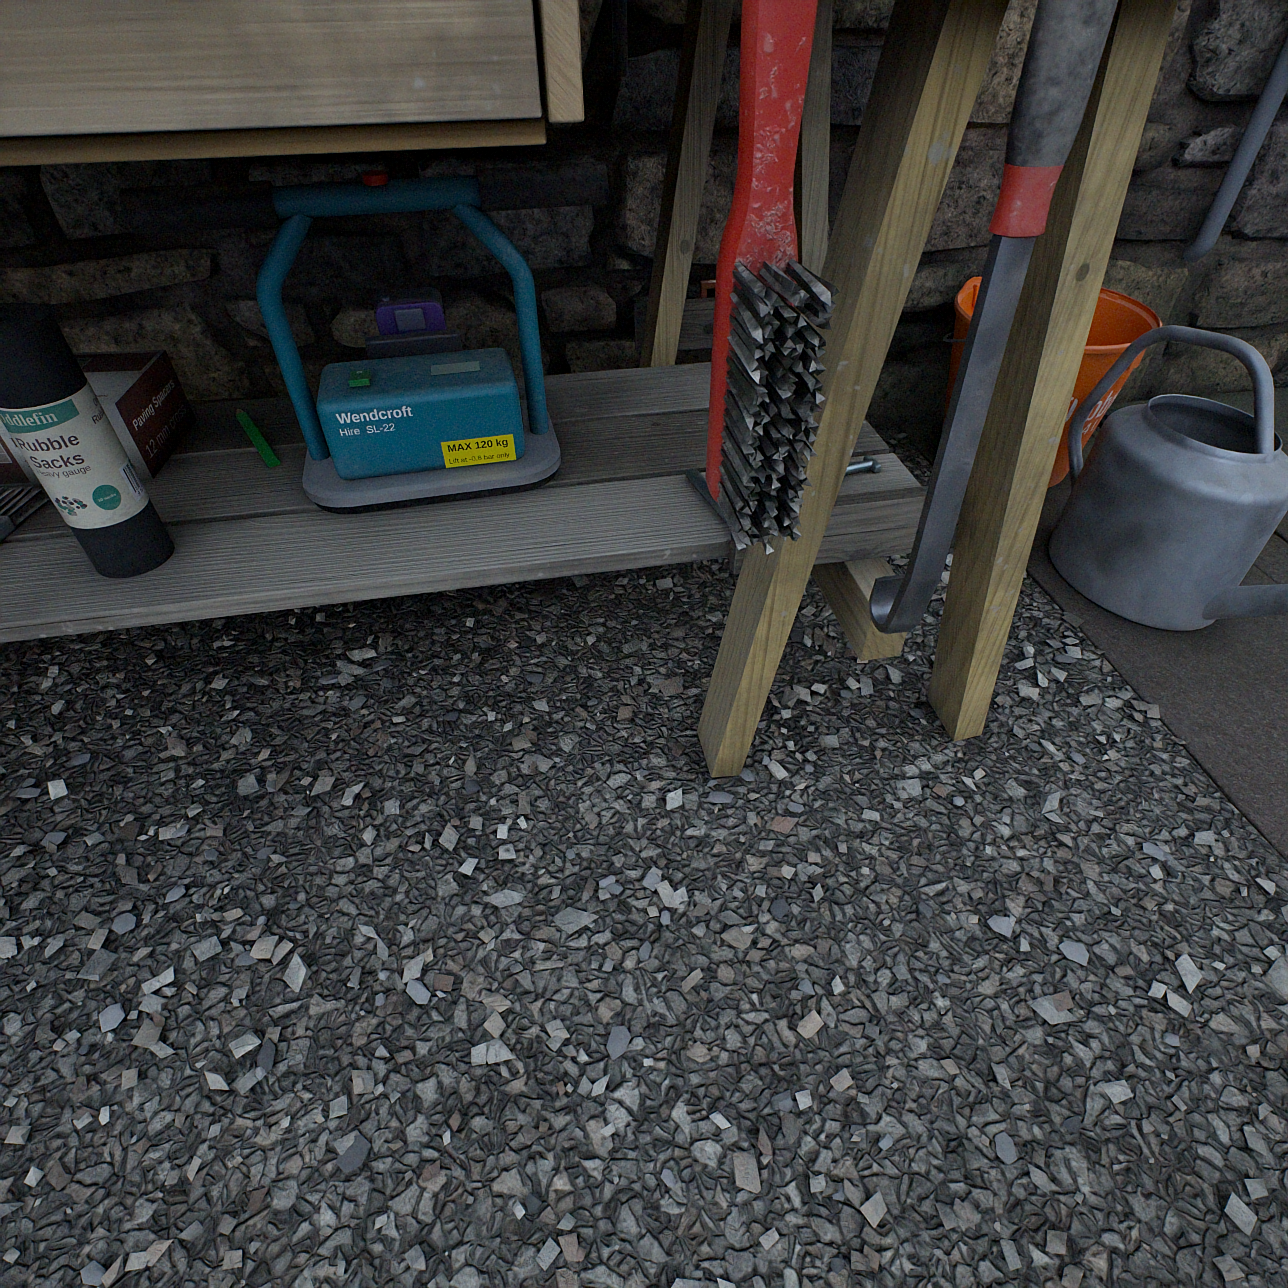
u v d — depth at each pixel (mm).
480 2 337
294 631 1050
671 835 821
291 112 351
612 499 824
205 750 905
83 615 688
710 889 772
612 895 770
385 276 1165
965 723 892
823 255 1038
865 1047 664
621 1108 633
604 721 939
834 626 1065
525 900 766
